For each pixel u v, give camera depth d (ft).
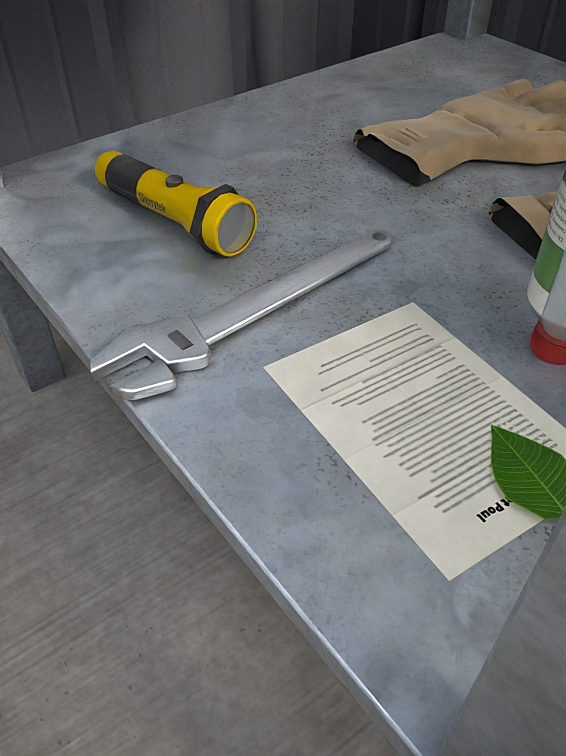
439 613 1.071
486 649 1.031
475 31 2.841
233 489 1.236
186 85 3.564
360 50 4.159
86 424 2.377
